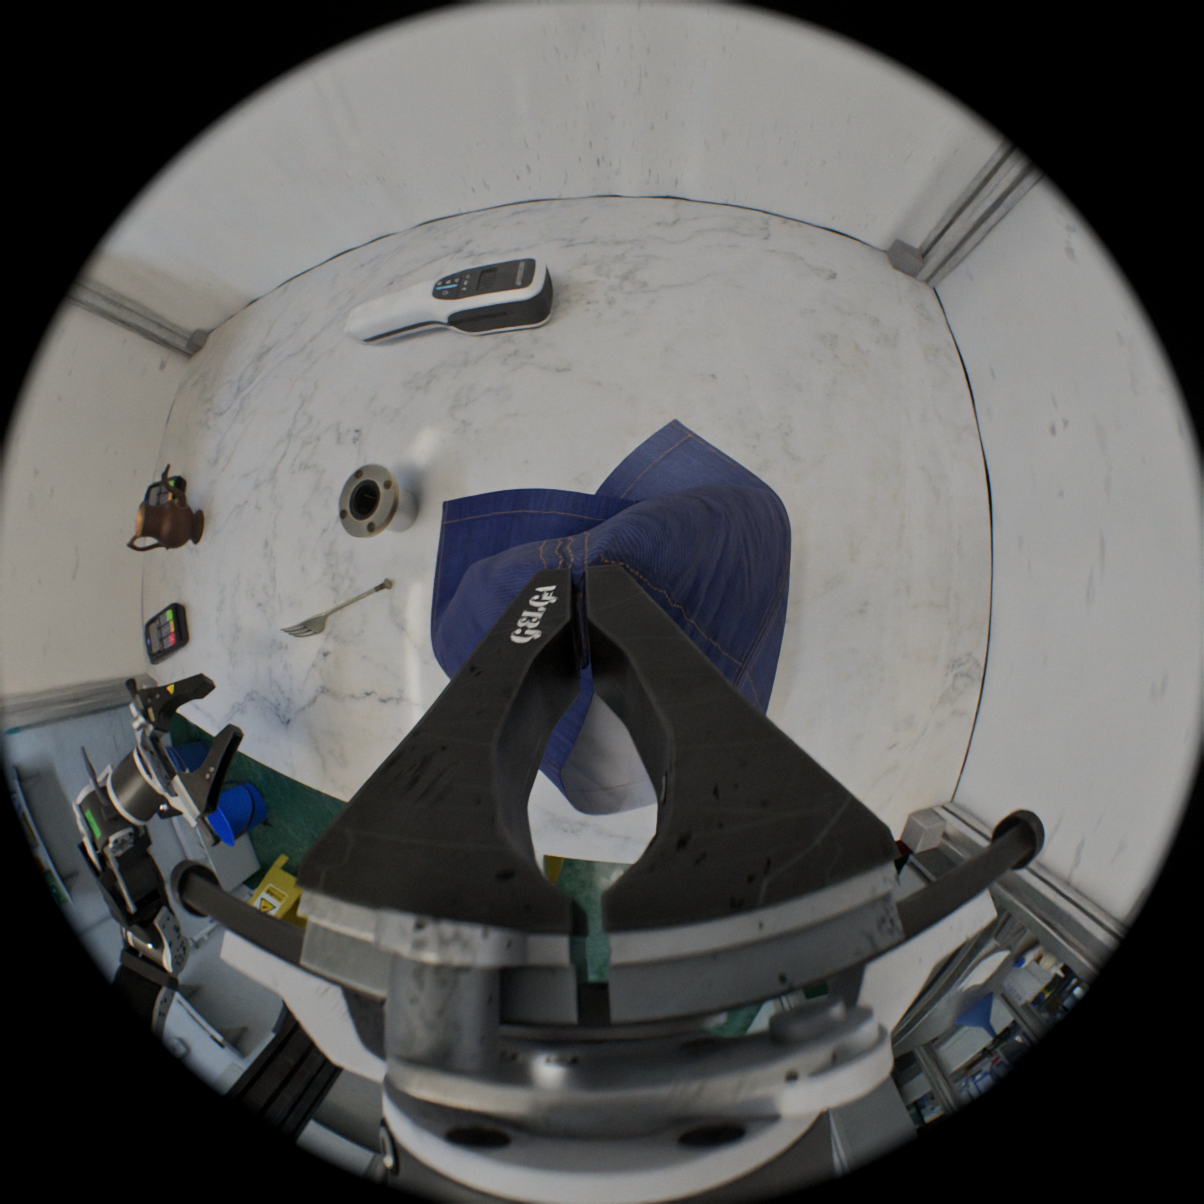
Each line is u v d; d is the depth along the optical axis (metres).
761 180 0.221
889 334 0.269
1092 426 0.101
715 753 0.051
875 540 0.284
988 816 0.215
